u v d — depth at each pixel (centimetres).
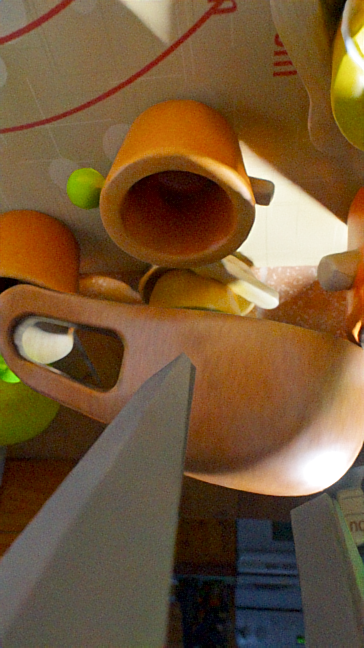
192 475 16.5
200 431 15.2
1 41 15.4
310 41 13.4
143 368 16.5
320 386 15.2
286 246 23.3
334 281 17.6
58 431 49.6
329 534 8.3
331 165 19.0
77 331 31.6
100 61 15.8
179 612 280.1
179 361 7.4
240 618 266.0
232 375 15.0
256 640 261.3
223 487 68.1
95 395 17.3
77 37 15.2
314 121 15.5
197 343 15.7
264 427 14.7
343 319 28.8
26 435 30.6
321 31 13.1
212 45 15.2
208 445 15.2
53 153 19.1
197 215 18.6
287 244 23.2
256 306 28.1
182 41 15.1
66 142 18.6
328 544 8.1
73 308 18.0
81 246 24.0
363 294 16.4
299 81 16.1
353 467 45.0
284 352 15.1
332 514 8.6
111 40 15.2
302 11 12.7
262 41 15.0
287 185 20.0
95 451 5.8
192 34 14.9
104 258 24.7
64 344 22.4
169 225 18.6
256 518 88.3
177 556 232.7
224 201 17.4
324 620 7.2
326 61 13.8
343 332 30.1
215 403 15.0
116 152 18.9
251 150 18.6
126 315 17.4
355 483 44.3
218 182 15.0
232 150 15.6
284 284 26.1
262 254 23.9
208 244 18.0
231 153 15.4
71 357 34.8
